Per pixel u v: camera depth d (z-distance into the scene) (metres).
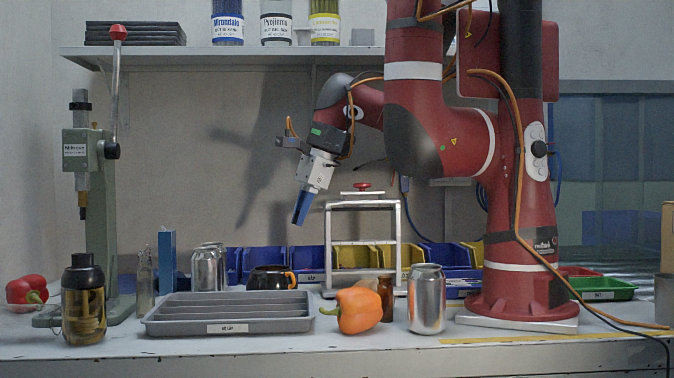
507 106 1.016
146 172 1.588
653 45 1.681
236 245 1.611
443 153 1.022
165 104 1.586
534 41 1.036
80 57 1.448
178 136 1.591
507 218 1.039
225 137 1.600
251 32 1.597
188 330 0.972
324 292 1.246
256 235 1.614
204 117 1.595
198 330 0.973
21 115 1.383
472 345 0.917
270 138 1.609
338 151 1.257
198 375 0.887
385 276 1.058
